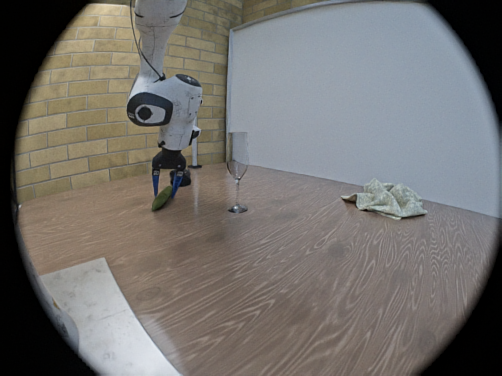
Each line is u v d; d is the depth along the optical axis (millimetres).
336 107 942
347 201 724
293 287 318
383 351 174
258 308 273
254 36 1151
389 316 230
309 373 165
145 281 303
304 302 283
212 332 225
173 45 1024
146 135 1056
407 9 564
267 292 307
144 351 163
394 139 794
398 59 688
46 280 208
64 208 540
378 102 805
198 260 382
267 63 1137
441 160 663
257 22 1105
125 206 614
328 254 409
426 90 644
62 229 408
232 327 236
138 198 695
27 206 497
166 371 145
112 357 139
